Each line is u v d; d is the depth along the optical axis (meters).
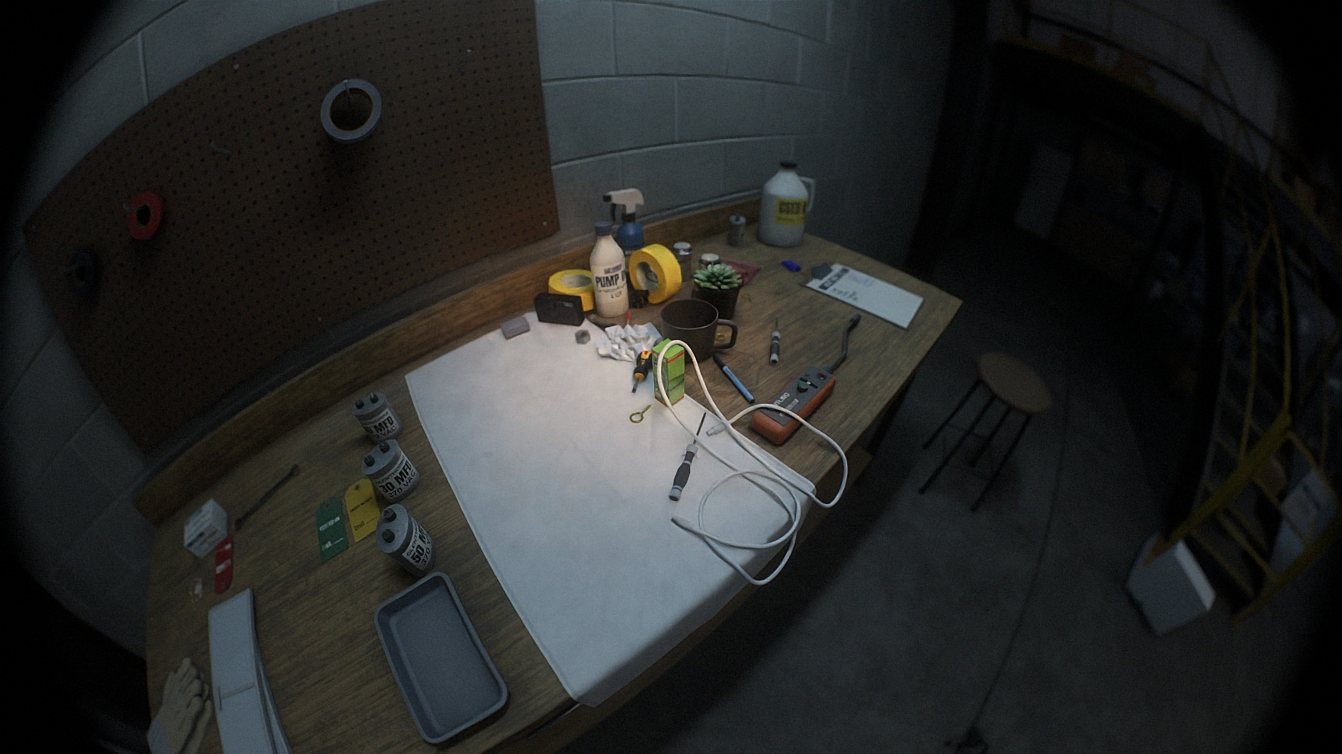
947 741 0.754
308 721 0.238
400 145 0.547
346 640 0.340
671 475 0.568
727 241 1.236
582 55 0.695
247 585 0.348
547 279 0.938
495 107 0.632
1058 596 1.036
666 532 0.499
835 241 1.982
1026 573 1.152
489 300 0.855
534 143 0.736
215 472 0.477
